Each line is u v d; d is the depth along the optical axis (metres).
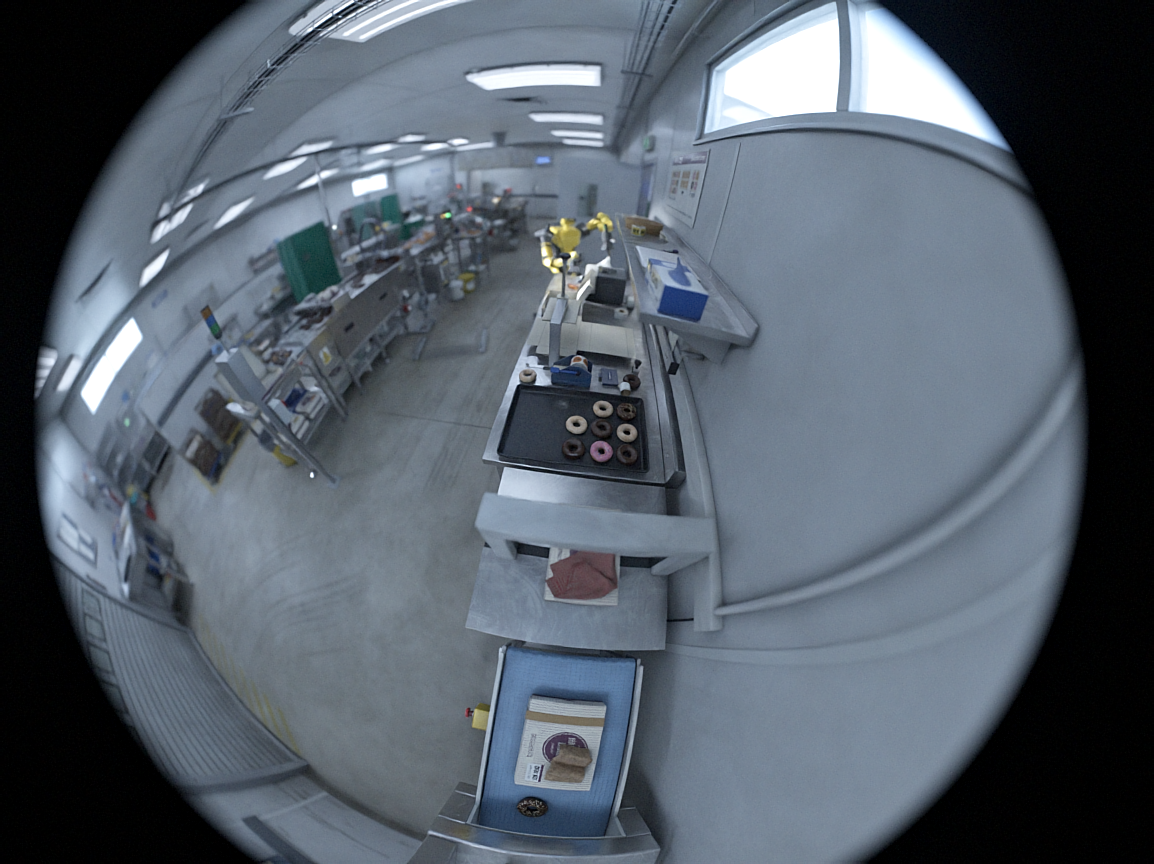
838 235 0.249
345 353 2.083
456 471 2.010
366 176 5.443
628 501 0.975
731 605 0.480
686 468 0.906
